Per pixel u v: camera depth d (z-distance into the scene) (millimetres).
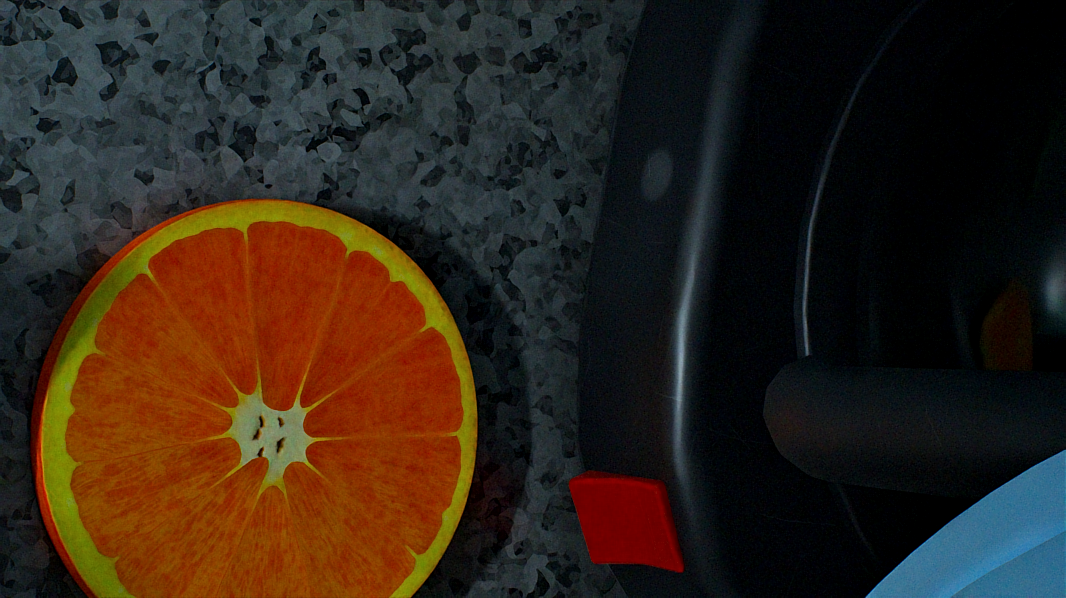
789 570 354
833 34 357
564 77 377
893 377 280
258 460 342
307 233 346
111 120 335
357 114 356
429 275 364
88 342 327
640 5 385
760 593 351
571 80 378
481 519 370
